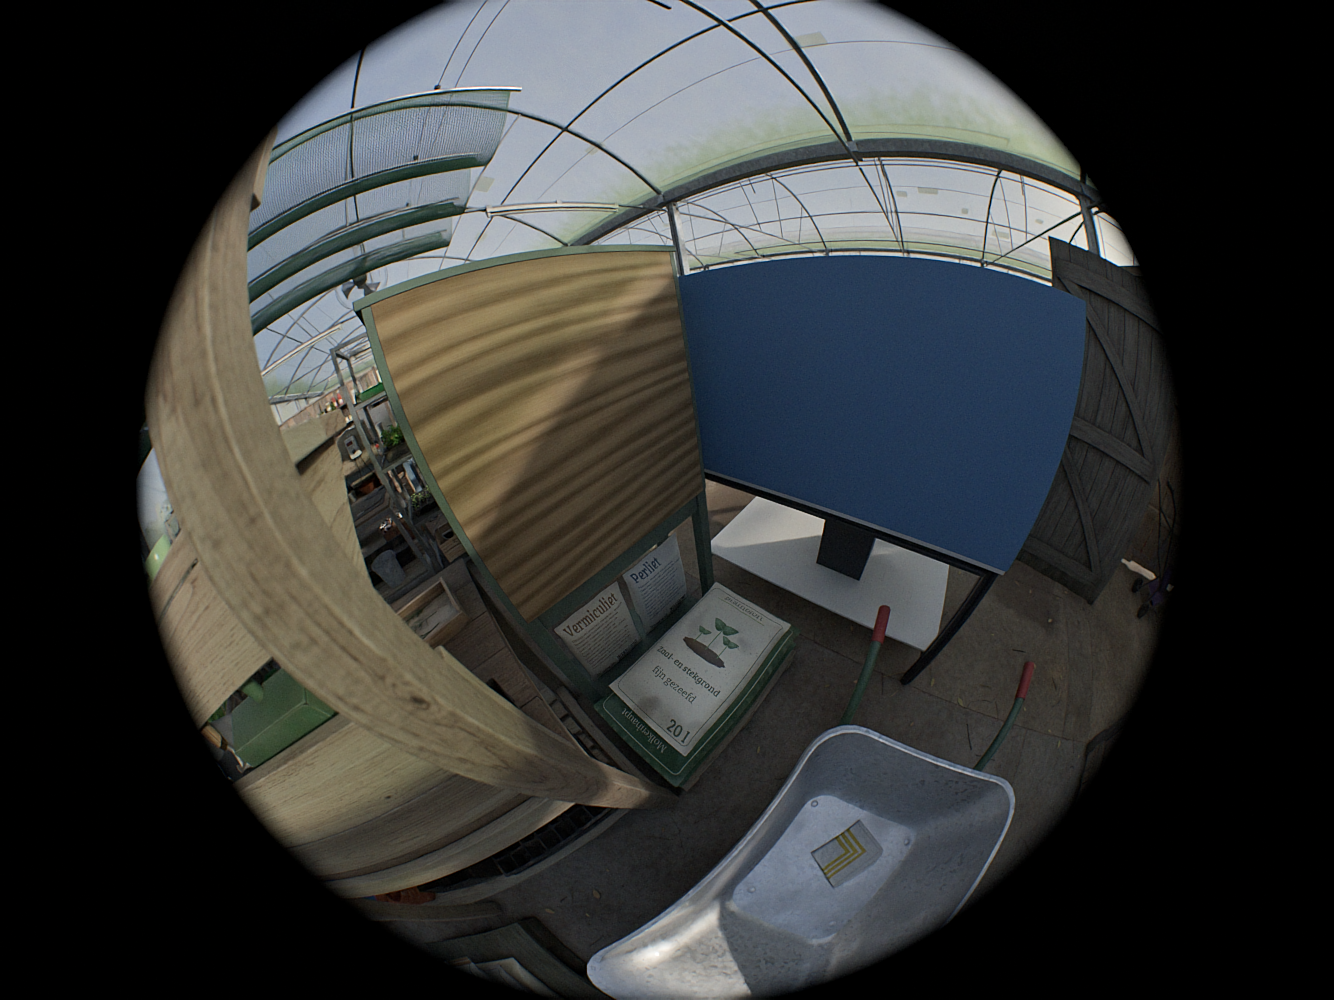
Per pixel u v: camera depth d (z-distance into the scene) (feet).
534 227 10.545
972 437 1.511
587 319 1.900
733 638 2.865
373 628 0.347
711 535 6.486
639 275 2.063
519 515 1.951
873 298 1.642
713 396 3.230
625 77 2.868
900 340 1.653
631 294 2.074
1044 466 1.064
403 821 0.428
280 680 0.315
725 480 3.846
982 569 1.750
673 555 3.905
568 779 0.777
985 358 1.213
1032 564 3.076
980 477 1.552
